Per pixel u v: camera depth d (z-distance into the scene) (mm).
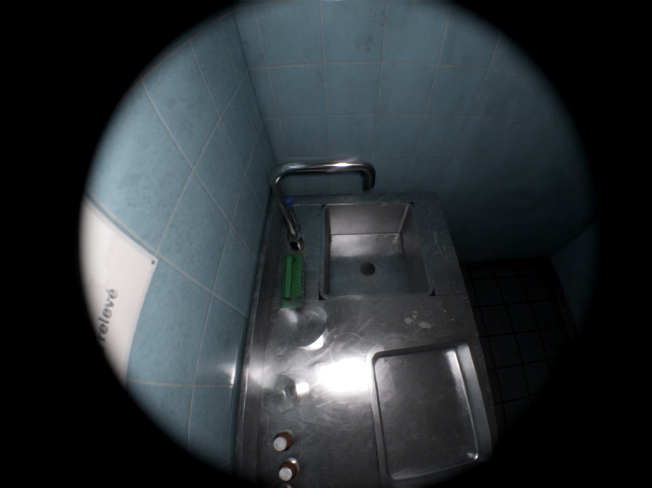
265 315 610
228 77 449
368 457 462
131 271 218
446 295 663
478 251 1464
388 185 944
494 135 741
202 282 366
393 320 629
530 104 634
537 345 1352
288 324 626
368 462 456
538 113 657
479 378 489
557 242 1400
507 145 774
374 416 458
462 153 810
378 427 447
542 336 1380
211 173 401
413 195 869
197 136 354
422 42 513
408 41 513
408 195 869
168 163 289
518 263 1657
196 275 351
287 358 580
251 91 582
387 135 748
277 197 538
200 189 367
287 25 476
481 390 475
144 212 248
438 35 496
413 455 460
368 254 956
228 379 424
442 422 494
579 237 1307
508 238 1334
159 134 267
